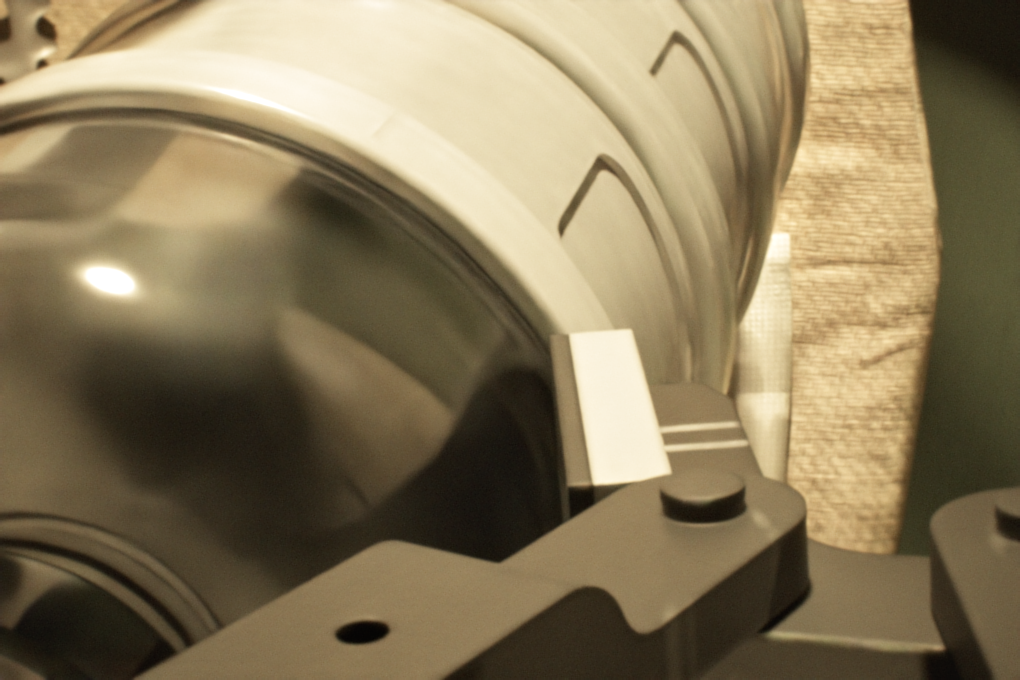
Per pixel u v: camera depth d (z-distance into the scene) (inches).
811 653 3.96
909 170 16.96
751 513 4.13
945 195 33.98
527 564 3.95
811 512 17.83
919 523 34.36
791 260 17.06
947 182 33.90
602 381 5.25
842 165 16.81
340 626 3.26
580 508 4.50
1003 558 3.80
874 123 16.73
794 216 16.93
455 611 3.28
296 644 3.20
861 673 3.94
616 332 5.72
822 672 3.97
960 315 32.72
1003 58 31.28
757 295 17.08
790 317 17.17
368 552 3.57
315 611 3.32
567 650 3.34
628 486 4.34
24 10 15.79
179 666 3.15
